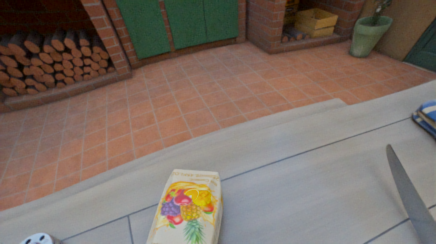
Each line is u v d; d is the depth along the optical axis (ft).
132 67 6.701
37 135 5.056
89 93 6.088
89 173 4.106
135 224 0.617
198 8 5.966
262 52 6.791
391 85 5.322
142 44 6.193
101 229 0.614
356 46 6.139
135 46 6.161
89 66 5.951
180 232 0.446
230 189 0.663
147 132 4.649
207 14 6.180
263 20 6.137
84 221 0.633
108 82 6.218
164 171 0.721
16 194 3.945
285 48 6.647
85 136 4.824
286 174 0.682
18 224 0.642
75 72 5.875
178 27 6.186
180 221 0.460
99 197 0.681
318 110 2.418
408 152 0.711
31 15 6.022
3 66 5.283
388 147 0.629
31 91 5.808
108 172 2.073
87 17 6.332
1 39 5.566
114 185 0.704
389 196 0.614
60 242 0.579
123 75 6.217
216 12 6.222
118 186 0.701
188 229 0.448
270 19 5.806
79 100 5.900
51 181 4.078
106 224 0.622
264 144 0.761
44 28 6.243
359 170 0.676
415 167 0.671
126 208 0.650
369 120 0.820
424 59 5.593
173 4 5.675
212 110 4.917
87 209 0.658
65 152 4.562
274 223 0.593
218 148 0.763
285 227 0.584
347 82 5.478
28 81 5.676
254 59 6.469
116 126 4.909
